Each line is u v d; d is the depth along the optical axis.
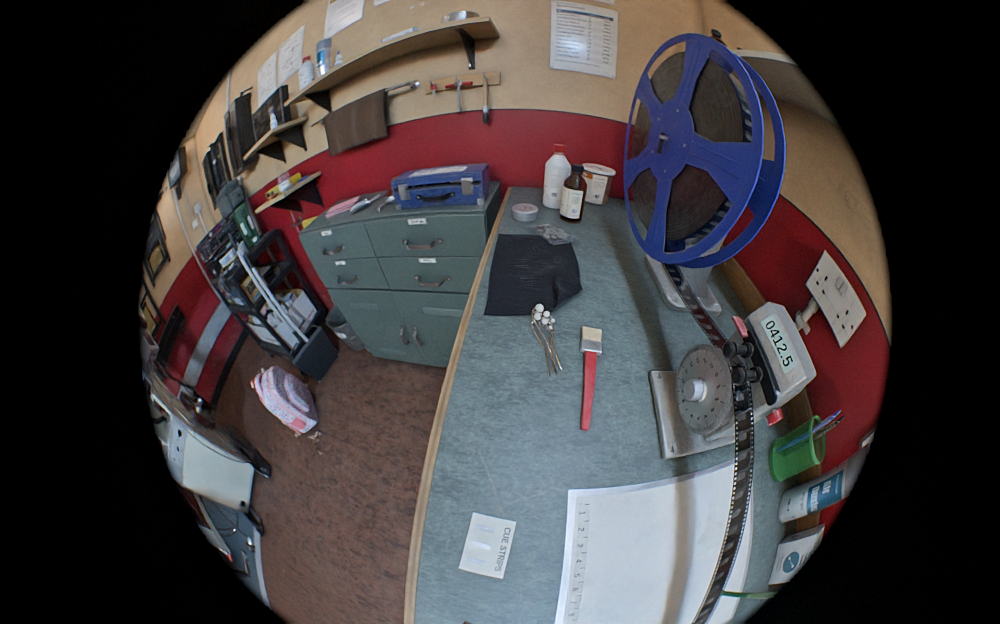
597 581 0.120
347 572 0.429
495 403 0.263
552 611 0.098
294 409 0.794
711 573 0.078
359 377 1.210
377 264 0.708
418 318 0.915
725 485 0.162
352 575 0.427
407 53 0.345
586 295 0.384
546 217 0.581
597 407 0.258
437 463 0.213
